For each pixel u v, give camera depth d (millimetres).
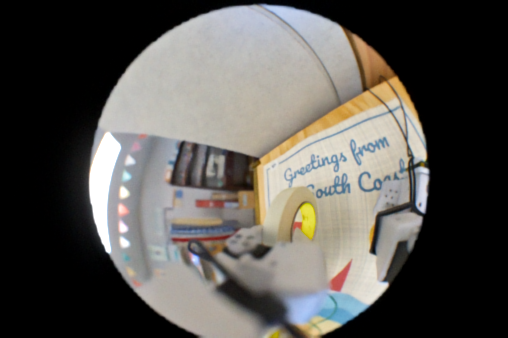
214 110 166
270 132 263
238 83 116
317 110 171
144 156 762
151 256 455
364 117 76
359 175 95
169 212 980
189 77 75
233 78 104
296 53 57
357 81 57
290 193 107
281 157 259
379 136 59
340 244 96
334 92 111
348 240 87
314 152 175
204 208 1386
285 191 122
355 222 87
